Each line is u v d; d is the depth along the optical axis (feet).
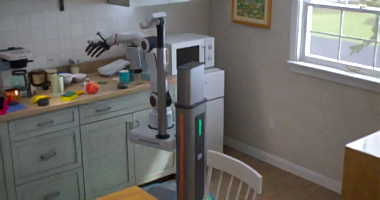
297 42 13.942
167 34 15.561
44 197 11.913
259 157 15.881
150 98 10.910
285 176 14.771
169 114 10.933
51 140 11.687
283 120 14.879
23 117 11.114
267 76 15.025
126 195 8.557
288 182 14.414
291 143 14.815
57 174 11.966
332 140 13.678
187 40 14.188
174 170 14.257
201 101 10.549
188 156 10.546
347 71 13.045
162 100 10.240
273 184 14.305
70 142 12.009
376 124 12.568
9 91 11.518
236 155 16.193
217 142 15.157
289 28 14.056
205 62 14.443
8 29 12.489
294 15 13.790
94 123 12.271
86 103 12.015
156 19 9.797
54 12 13.126
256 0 14.714
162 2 13.825
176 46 13.847
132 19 14.641
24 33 12.761
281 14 14.175
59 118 11.686
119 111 12.652
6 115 10.790
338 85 13.195
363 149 9.225
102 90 12.477
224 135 16.998
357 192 9.411
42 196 11.874
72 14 13.450
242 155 16.190
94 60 14.192
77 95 12.102
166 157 13.991
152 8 15.001
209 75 14.335
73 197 12.412
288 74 14.400
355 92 12.848
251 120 15.896
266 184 14.307
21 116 10.990
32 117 11.245
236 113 16.358
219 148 15.270
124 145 13.008
